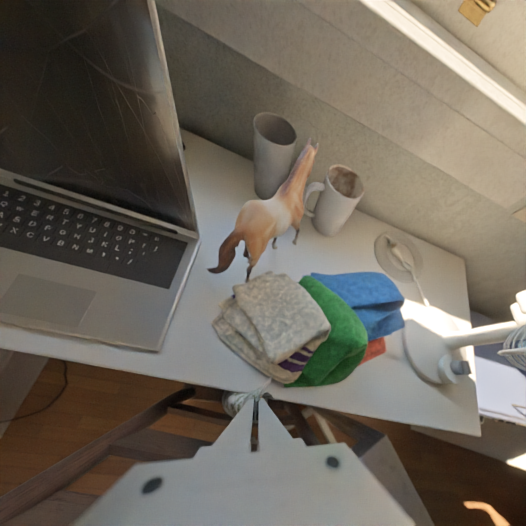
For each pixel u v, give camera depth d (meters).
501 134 0.271
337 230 0.385
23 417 0.722
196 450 0.266
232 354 0.289
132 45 0.153
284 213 0.239
